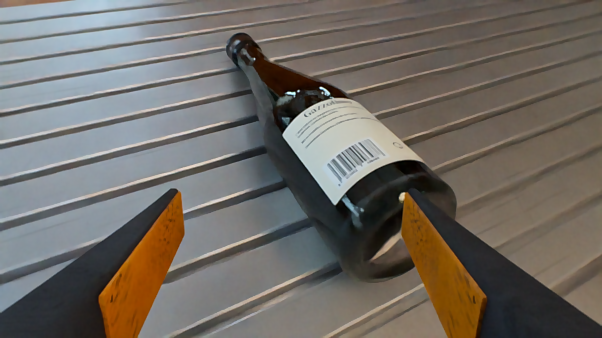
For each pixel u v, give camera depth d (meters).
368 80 0.470
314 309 0.268
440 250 0.124
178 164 0.345
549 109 0.470
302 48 0.504
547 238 0.334
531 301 0.093
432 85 0.478
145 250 0.124
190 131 0.377
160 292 0.265
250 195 0.339
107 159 0.351
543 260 0.318
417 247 0.147
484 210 0.348
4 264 0.266
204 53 0.479
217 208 0.329
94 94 0.400
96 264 0.108
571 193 0.375
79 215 0.299
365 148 0.249
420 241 0.143
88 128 0.372
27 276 0.262
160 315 0.254
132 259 0.114
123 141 0.357
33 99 0.382
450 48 0.562
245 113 0.403
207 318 0.257
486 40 0.592
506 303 0.093
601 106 0.495
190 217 0.320
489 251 0.115
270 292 0.275
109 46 0.463
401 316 0.272
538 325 0.085
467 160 0.403
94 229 0.292
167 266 0.146
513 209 0.352
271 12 0.563
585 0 0.741
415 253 0.149
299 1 0.600
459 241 0.121
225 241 0.297
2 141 0.342
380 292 0.283
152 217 0.137
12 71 0.408
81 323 0.090
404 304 0.292
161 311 0.256
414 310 0.276
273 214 0.319
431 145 0.400
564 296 0.297
